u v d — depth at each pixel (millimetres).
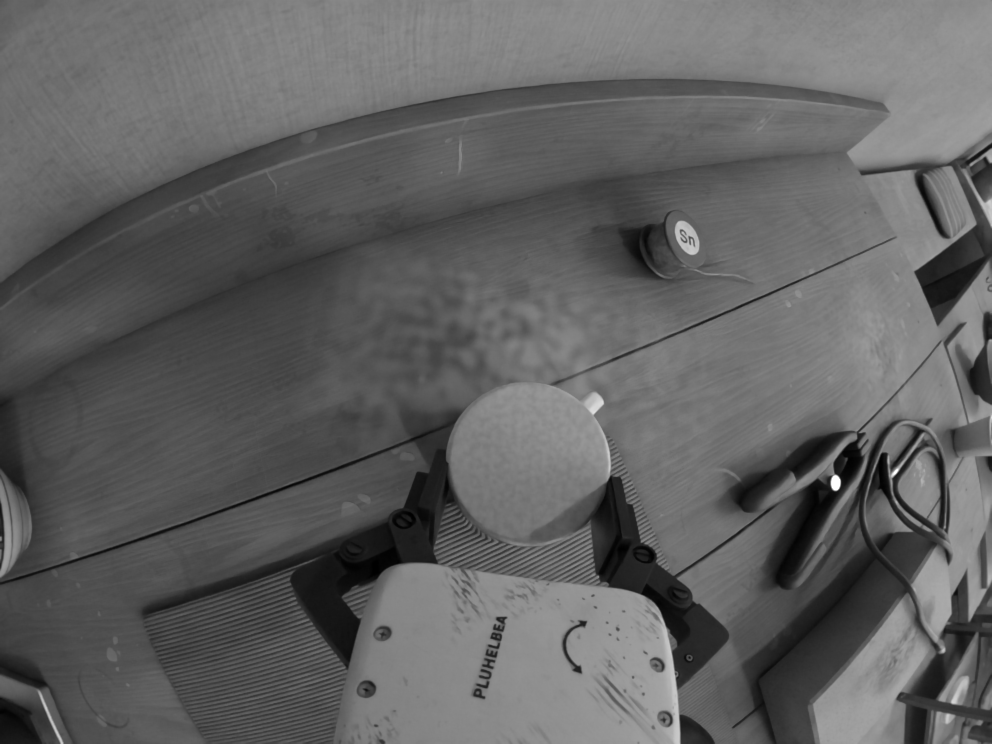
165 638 188
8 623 142
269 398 249
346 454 250
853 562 298
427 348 277
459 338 283
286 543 229
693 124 294
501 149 250
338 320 270
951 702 845
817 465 287
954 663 1224
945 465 343
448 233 301
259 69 143
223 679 190
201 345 247
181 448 228
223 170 177
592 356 298
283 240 241
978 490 371
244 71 140
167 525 213
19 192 105
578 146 276
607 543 170
